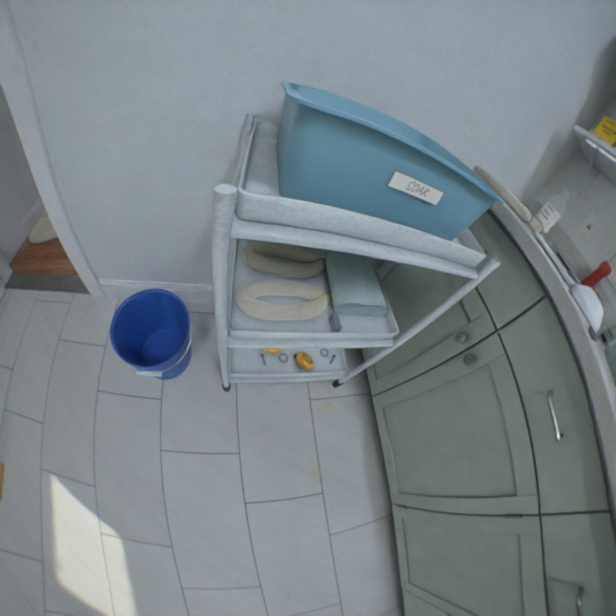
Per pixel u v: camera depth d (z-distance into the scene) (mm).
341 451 840
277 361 847
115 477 494
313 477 751
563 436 218
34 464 323
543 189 600
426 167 239
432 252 338
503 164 539
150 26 160
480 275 382
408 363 729
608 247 348
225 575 409
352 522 665
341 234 292
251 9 193
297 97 171
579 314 228
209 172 532
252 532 559
